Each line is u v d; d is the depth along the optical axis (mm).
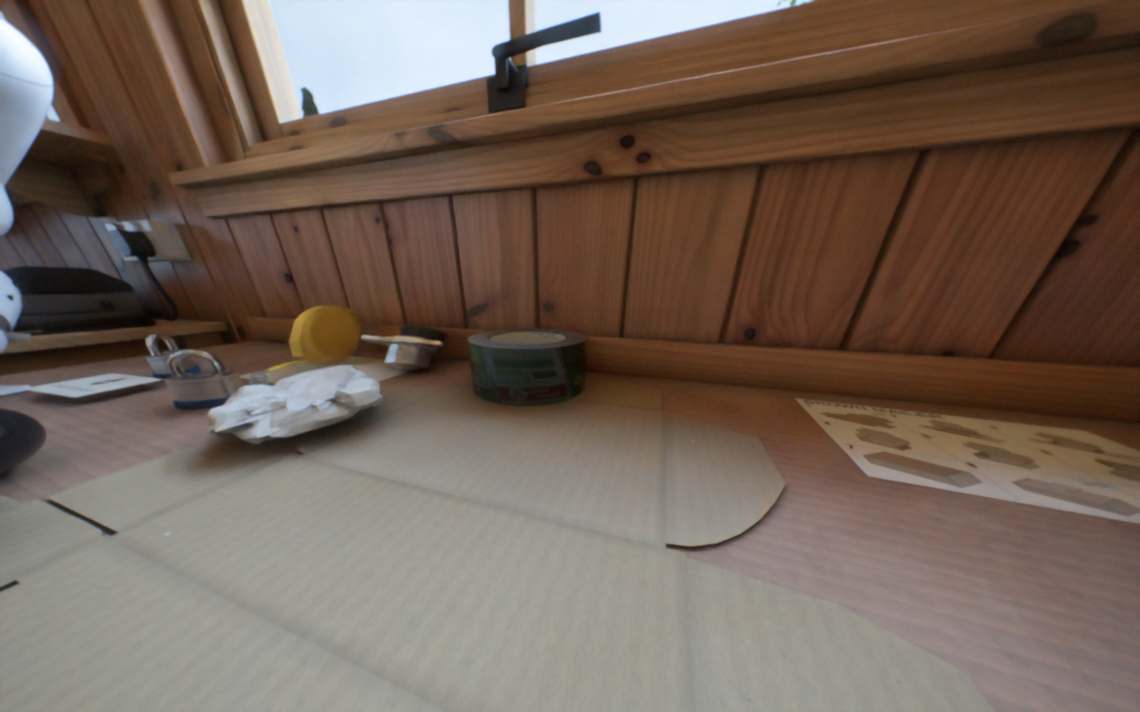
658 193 310
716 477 176
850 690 84
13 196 675
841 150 250
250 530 137
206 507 151
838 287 295
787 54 259
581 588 112
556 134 308
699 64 278
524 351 255
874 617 105
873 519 148
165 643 94
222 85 443
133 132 503
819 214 278
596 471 182
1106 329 251
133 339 518
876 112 236
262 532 136
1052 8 212
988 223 248
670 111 267
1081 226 234
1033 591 114
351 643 95
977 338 278
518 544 131
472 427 236
